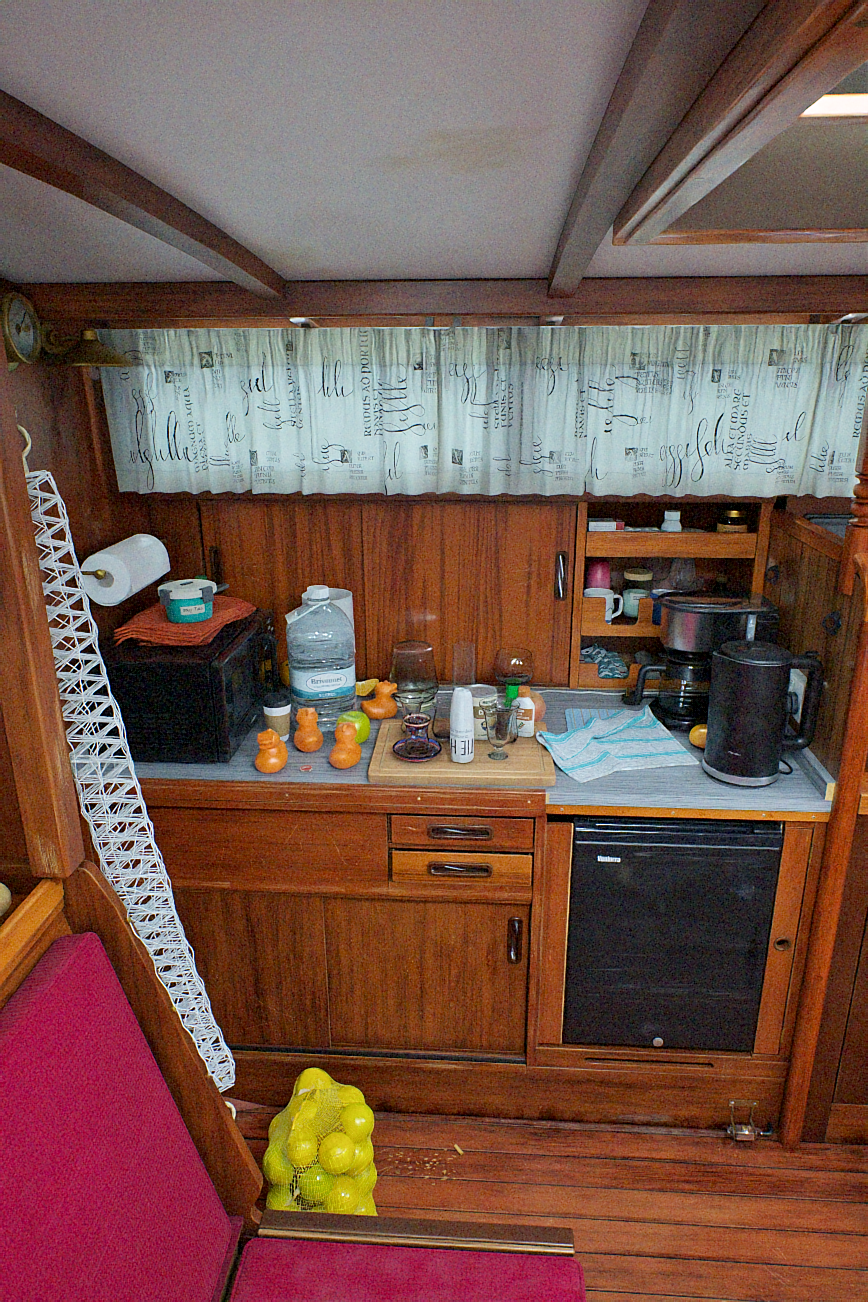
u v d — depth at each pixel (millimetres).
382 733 1995
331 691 2020
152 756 1881
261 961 1976
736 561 2367
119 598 1858
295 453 1941
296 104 707
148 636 1886
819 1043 1907
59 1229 948
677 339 1765
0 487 971
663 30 469
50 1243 931
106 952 1211
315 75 641
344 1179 1612
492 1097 2045
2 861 1185
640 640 2581
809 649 1874
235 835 1858
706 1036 1940
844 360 1754
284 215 1122
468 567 2243
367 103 705
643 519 2464
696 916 1840
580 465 1879
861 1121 1970
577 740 1965
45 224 1173
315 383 1866
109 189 858
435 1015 2012
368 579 2271
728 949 1862
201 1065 1280
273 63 616
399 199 1041
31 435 1673
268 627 2166
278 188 989
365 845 1844
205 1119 1300
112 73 635
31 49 588
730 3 431
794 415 1836
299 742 1932
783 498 2473
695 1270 1716
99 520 1967
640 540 2183
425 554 2239
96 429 1945
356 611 2319
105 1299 992
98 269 1487
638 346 1784
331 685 2015
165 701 1836
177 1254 1152
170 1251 1137
